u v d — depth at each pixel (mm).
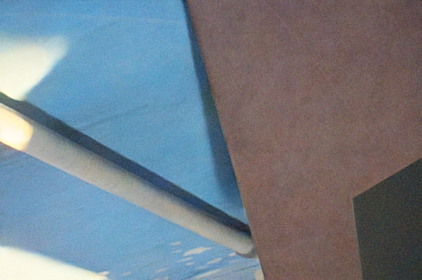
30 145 495
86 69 486
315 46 385
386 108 373
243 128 387
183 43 488
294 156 379
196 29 400
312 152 378
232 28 396
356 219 107
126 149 594
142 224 736
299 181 377
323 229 371
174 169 647
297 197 376
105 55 478
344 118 377
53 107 515
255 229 378
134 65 496
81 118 537
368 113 375
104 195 658
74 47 463
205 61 396
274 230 376
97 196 656
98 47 469
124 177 586
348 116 377
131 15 449
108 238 746
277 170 380
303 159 378
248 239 788
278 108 384
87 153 545
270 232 376
